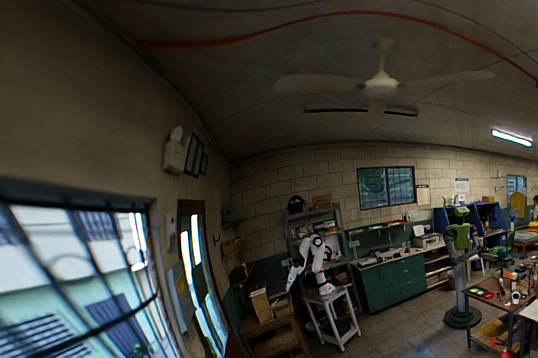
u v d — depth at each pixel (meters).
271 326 1.521
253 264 1.953
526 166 6.343
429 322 3.006
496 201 5.648
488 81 1.443
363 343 2.523
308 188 2.480
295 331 1.723
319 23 0.282
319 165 2.503
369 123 2.171
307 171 2.395
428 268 4.144
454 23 0.664
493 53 0.984
